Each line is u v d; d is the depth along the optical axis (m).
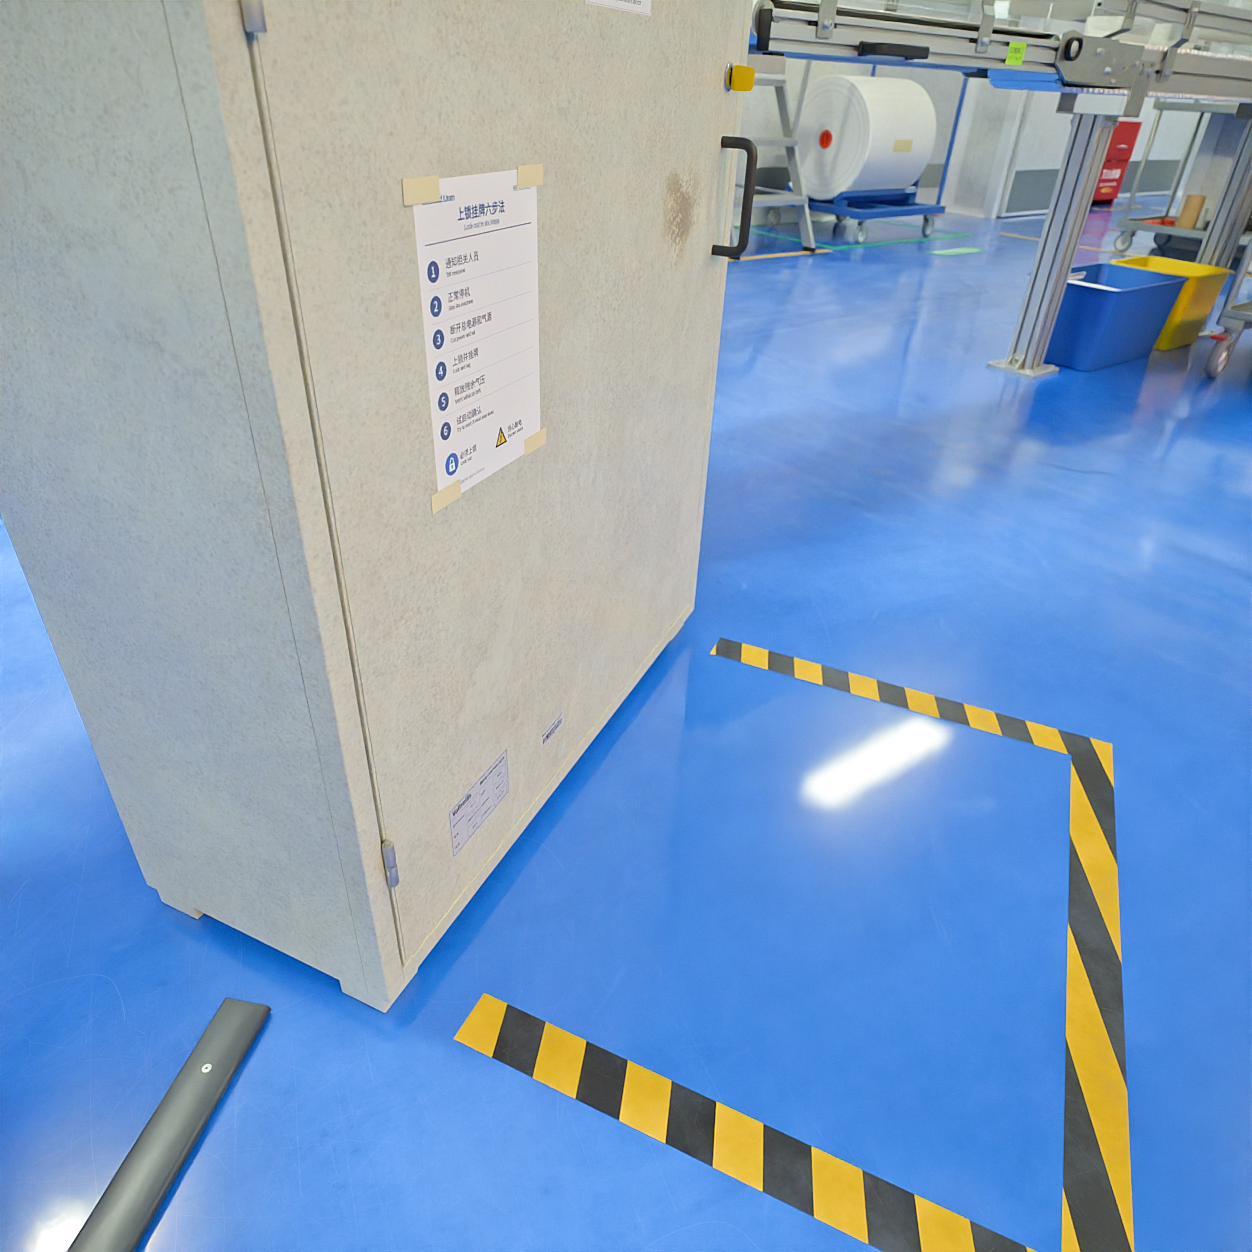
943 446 2.072
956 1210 0.654
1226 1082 0.749
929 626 1.369
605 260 0.753
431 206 0.524
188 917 0.848
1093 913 0.897
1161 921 0.893
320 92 0.427
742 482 1.833
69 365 0.510
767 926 0.868
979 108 5.841
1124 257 4.734
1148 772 1.092
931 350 2.843
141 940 0.824
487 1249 0.619
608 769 1.055
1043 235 2.485
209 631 0.584
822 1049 0.759
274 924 0.765
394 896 0.704
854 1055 0.755
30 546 0.628
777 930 0.864
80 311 0.483
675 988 0.804
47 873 0.886
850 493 1.807
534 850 0.940
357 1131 0.684
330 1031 0.754
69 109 0.417
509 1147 0.679
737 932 0.860
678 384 1.003
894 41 1.618
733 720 1.146
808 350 2.778
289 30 0.401
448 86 0.511
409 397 0.553
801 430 2.127
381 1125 0.689
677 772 1.055
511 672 0.795
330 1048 0.741
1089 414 2.332
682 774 1.053
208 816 0.717
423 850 0.728
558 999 0.789
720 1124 0.699
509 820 0.880
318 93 0.426
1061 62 1.925
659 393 0.955
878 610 1.405
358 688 0.586
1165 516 1.774
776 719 1.152
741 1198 0.655
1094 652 1.325
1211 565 1.593
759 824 0.987
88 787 0.992
